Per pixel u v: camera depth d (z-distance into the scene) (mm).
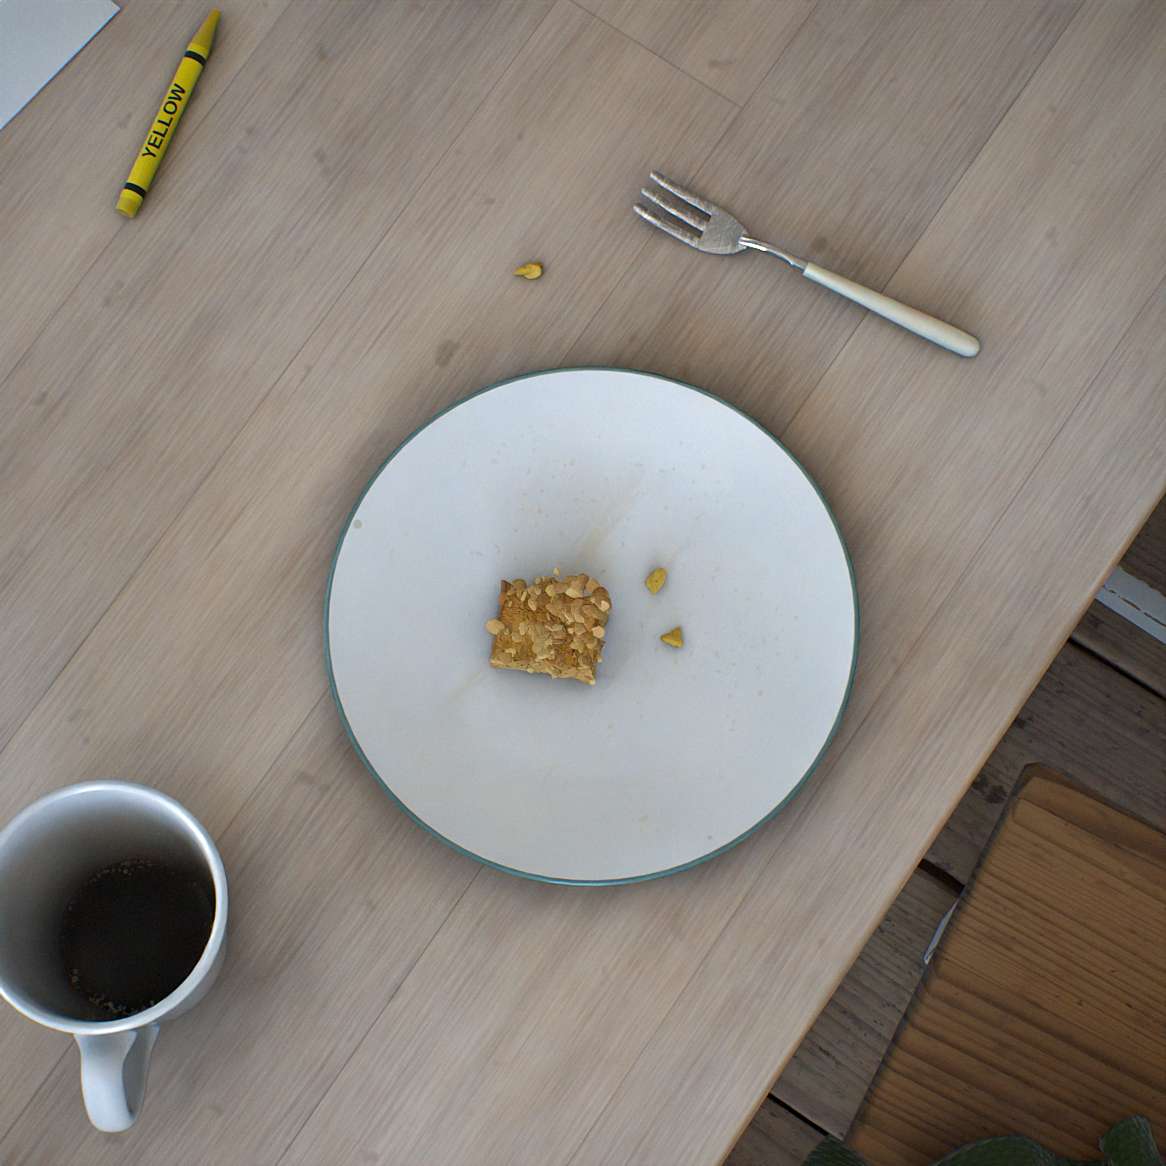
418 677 1088
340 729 1092
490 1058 1062
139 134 1152
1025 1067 1350
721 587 1096
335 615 1085
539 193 1144
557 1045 1063
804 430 1119
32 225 1143
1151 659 1863
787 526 1096
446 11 1163
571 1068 1060
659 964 1069
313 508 1114
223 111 1154
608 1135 1054
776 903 1074
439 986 1068
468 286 1135
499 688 1088
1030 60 1154
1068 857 1374
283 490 1116
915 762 1086
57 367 1129
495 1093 1059
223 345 1130
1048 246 1135
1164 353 1124
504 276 1136
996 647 1097
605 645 1092
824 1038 1806
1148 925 1365
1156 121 1147
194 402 1125
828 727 1072
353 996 1068
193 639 1102
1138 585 1709
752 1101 1057
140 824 1024
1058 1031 1354
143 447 1121
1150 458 1114
